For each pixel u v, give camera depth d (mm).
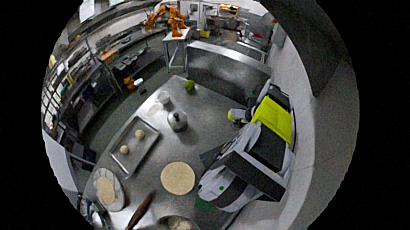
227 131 495
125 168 357
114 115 1477
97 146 1102
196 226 198
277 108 147
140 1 1895
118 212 194
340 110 52
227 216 216
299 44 117
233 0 3474
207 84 742
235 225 169
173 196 317
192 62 658
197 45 570
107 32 2172
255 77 494
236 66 514
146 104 571
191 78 784
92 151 944
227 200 90
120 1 1064
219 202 93
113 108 1561
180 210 279
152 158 406
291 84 370
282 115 136
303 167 124
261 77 471
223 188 97
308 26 64
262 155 87
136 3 1845
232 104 588
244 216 183
